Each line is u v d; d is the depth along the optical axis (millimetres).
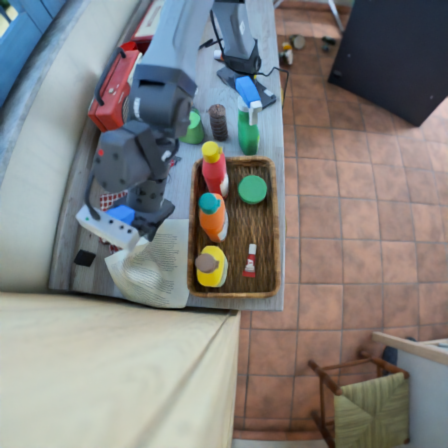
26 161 421
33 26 390
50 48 415
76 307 363
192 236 513
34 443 50
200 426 83
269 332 1234
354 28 1118
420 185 1364
